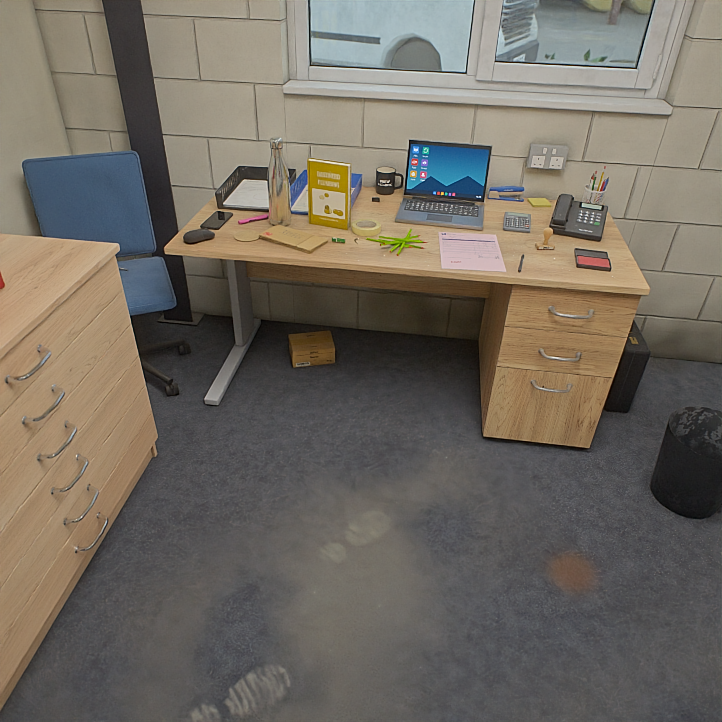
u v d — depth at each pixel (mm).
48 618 1672
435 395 2585
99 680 1571
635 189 2427
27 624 1526
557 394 2167
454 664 1627
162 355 2781
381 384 2640
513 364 2119
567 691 1576
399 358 2806
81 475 1622
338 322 3004
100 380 1758
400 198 2457
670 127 2277
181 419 2419
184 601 1762
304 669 1607
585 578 1858
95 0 2304
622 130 2307
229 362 2680
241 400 2527
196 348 2834
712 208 2428
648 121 2276
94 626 1692
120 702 1527
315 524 2003
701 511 2032
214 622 1710
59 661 1609
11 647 1471
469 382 2667
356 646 1662
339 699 1546
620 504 2106
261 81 2390
